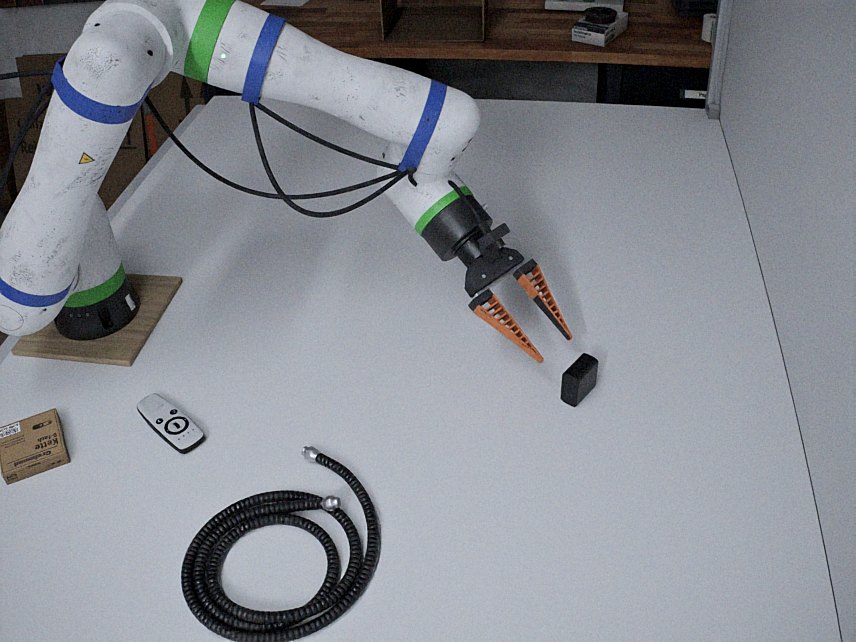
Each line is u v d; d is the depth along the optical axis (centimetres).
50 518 112.0
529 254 156.1
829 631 92.4
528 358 133.8
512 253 128.8
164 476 117.6
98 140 99.9
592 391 127.1
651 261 152.6
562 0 241.6
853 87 101.1
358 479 115.9
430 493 113.4
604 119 198.6
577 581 101.1
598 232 160.8
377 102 114.7
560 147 188.3
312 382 131.8
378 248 160.0
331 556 104.2
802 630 92.9
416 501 112.4
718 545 103.7
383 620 98.3
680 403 124.0
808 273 119.2
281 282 153.1
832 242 108.5
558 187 174.5
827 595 96.3
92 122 97.6
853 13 100.8
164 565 105.5
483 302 125.4
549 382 129.2
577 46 220.0
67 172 102.2
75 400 130.8
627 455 116.7
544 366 132.1
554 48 219.3
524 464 116.6
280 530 109.5
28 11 304.4
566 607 98.3
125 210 176.6
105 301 139.1
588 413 123.6
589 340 136.4
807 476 111.3
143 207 177.1
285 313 145.9
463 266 154.1
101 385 133.4
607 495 111.4
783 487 110.1
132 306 144.4
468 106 117.2
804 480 110.8
